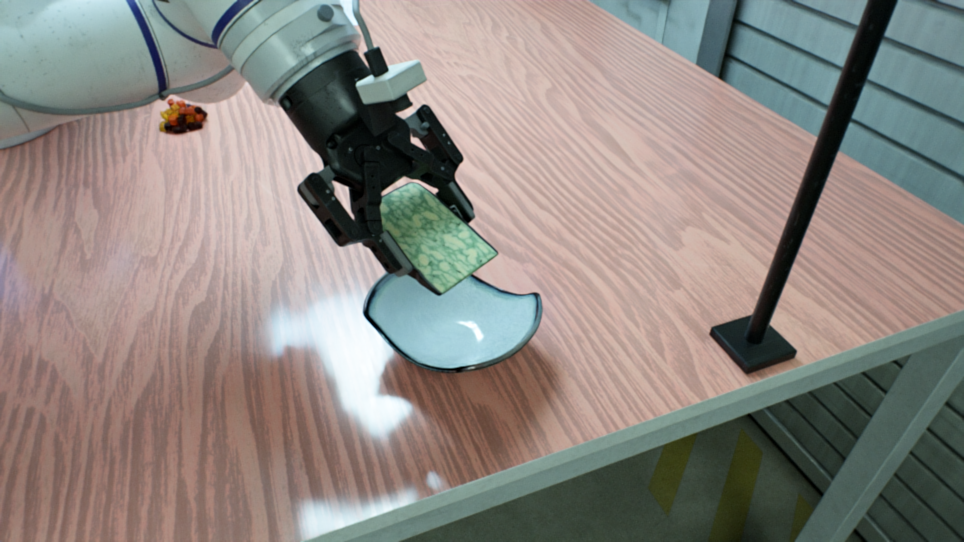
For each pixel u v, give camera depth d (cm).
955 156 102.0
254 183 88.5
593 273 73.5
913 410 87.3
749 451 158.8
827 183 88.6
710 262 75.1
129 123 102.4
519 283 72.1
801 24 122.4
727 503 147.9
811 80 123.5
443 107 107.0
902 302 69.7
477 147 96.4
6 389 60.2
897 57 106.7
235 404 58.9
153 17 51.8
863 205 84.3
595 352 63.9
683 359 63.2
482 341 63.5
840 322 67.3
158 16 52.0
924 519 124.6
